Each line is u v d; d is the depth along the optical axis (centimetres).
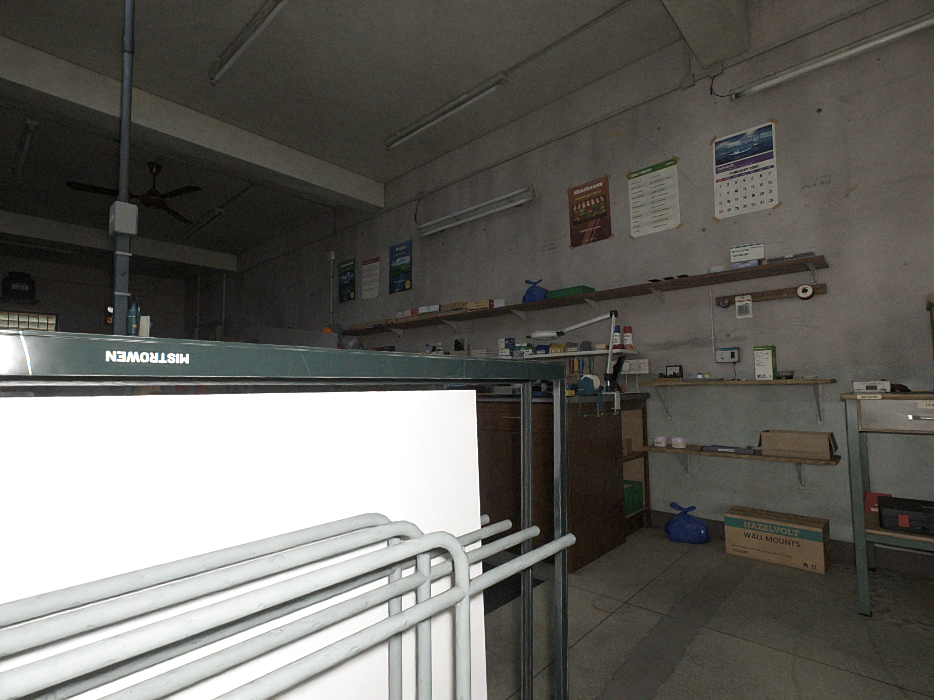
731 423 253.6
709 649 149.4
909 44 211.2
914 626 161.7
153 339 28.9
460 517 67.0
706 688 130.2
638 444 285.7
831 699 125.0
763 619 167.9
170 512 40.8
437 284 413.0
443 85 319.1
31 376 28.9
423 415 63.4
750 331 249.1
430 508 63.0
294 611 48.1
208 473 43.3
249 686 31.2
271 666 46.0
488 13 258.2
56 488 35.4
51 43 275.9
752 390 247.5
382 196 467.7
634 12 258.9
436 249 415.5
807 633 158.1
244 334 684.1
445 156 412.2
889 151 214.4
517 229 355.9
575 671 138.8
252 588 45.3
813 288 226.1
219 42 277.0
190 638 37.8
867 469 213.8
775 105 245.3
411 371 44.2
